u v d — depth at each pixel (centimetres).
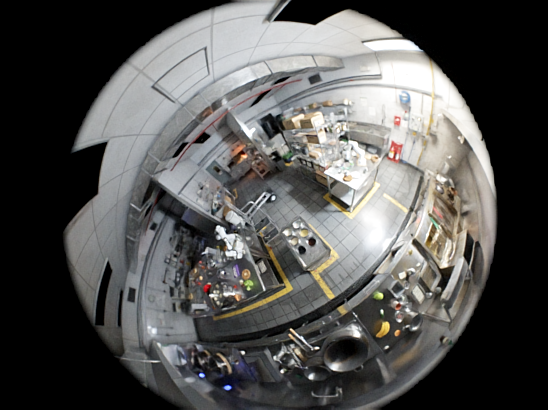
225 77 50.7
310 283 163.1
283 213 283.1
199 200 292.9
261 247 236.3
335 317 73.5
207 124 202.1
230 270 168.1
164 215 411.3
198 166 434.7
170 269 286.4
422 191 82.7
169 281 244.0
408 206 116.6
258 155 393.4
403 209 123.1
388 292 51.4
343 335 47.7
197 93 52.9
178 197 208.6
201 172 431.5
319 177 240.3
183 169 286.8
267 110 410.8
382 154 175.1
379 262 117.9
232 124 309.7
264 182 420.5
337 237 183.3
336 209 213.1
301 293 159.6
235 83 64.4
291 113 374.8
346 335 46.1
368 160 140.7
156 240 290.6
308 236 138.8
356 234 165.5
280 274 199.6
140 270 139.5
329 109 240.9
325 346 46.9
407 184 129.9
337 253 168.3
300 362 43.1
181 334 112.0
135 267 109.8
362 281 125.8
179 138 87.7
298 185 311.9
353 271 136.8
